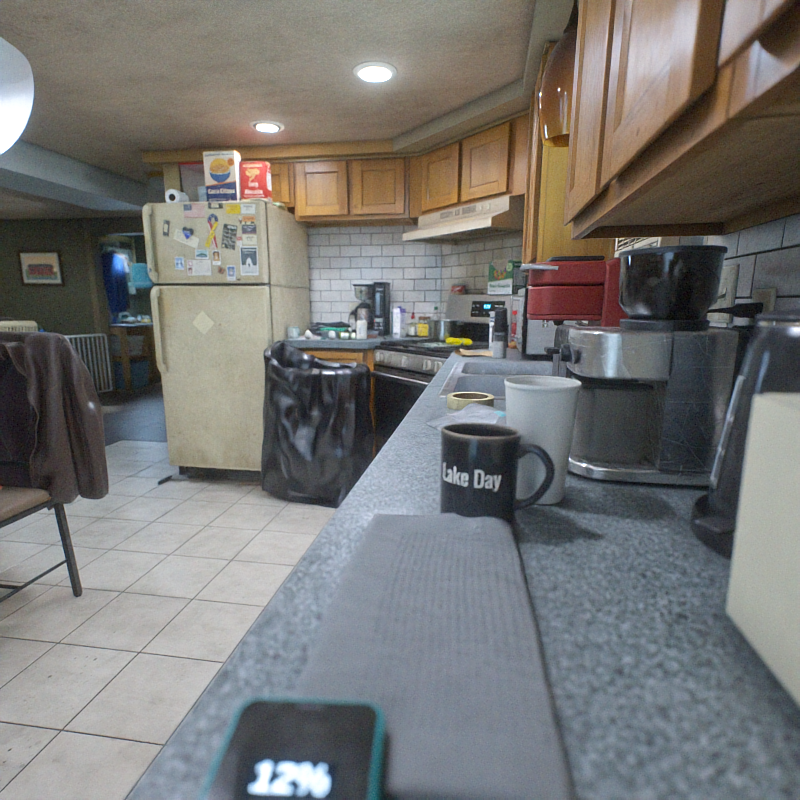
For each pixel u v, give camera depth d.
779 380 0.431
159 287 3.025
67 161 3.516
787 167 0.639
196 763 0.257
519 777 0.238
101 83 2.343
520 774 0.239
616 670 0.321
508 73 2.208
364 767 0.233
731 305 1.004
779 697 0.303
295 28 1.855
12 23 1.866
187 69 2.187
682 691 0.305
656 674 0.319
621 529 0.519
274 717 0.258
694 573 0.436
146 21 1.827
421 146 2.983
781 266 0.850
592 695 0.301
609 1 0.746
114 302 6.563
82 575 2.176
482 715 0.273
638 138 0.562
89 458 1.948
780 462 0.303
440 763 0.245
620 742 0.270
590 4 0.944
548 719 0.276
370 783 0.226
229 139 3.100
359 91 2.390
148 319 7.056
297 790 0.223
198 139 3.108
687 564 0.451
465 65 2.133
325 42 1.950
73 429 1.921
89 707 1.477
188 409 3.141
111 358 6.487
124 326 6.471
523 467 0.576
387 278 3.589
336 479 2.859
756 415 0.331
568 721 0.283
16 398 2.038
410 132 2.925
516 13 1.760
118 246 6.685
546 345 2.012
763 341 0.449
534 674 0.307
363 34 1.892
